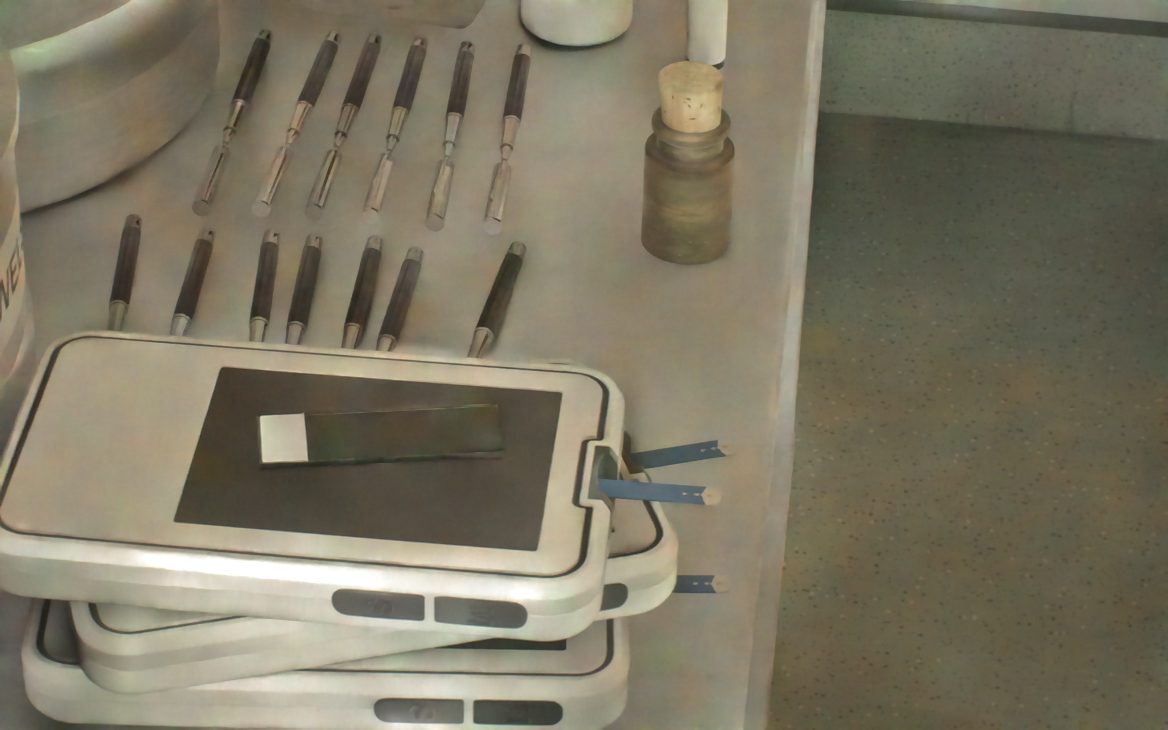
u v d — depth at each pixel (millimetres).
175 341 1037
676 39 1351
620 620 999
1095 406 2567
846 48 2915
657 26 1360
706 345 1167
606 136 1287
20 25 1191
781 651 2321
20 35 1193
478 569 941
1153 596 2367
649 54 1341
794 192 1253
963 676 2295
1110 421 2550
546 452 987
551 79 1324
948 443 2528
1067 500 2465
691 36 1322
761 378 1150
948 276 2724
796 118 1298
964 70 2908
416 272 1197
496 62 1335
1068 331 2655
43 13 1194
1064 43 2876
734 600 1047
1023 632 2335
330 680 978
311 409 1006
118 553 948
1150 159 2880
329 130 1291
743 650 1026
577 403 1007
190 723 987
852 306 2687
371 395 1012
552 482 974
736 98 1311
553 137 1286
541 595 934
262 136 1287
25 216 1239
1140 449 2519
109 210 1242
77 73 1215
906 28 2894
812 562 2406
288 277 1204
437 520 960
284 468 981
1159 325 2662
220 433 996
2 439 1017
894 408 2568
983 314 2677
